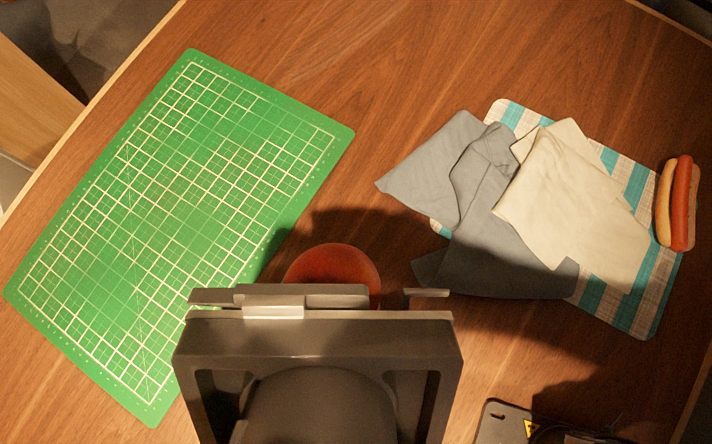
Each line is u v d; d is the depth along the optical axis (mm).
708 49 561
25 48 1857
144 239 522
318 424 118
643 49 565
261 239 513
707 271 473
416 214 515
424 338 143
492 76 563
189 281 504
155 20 1835
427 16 597
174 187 540
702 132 524
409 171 514
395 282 493
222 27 614
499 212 461
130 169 551
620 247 485
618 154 520
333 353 137
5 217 548
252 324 147
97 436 461
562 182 490
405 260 499
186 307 495
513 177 497
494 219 481
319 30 601
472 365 462
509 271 480
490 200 482
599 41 572
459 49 578
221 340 140
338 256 241
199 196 534
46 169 565
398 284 492
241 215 524
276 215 521
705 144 519
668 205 467
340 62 583
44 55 1831
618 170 514
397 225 512
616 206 486
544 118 540
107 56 1795
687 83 546
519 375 456
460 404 452
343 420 121
